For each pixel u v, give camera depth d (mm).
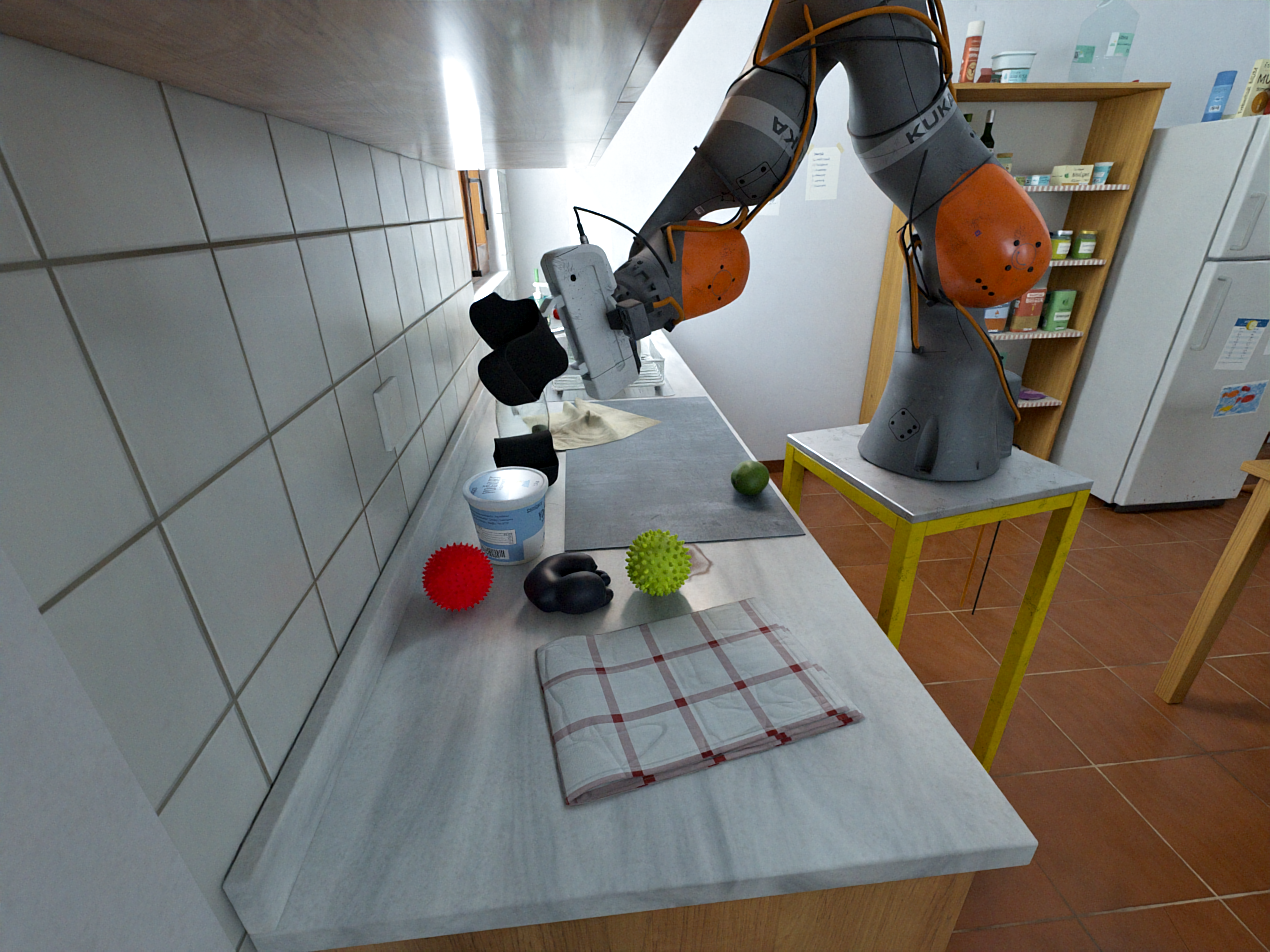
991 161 817
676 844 475
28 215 287
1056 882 1290
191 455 395
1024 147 2655
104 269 332
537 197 2565
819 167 2625
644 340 2228
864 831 482
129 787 327
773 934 508
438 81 400
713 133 782
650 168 2560
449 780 532
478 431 1362
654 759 539
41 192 295
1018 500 950
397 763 550
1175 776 1519
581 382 1642
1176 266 2404
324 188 637
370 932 433
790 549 875
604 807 506
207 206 429
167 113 392
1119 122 2508
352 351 689
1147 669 1863
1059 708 1728
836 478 1071
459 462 1136
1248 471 1461
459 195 1423
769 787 520
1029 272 838
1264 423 2598
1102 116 2585
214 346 428
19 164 284
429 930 439
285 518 513
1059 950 1174
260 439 481
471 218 1860
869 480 1004
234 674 428
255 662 455
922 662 1910
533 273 2699
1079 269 2750
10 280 276
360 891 447
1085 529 2651
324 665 570
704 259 783
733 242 799
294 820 457
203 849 384
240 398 456
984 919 1227
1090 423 2856
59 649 290
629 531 926
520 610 755
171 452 376
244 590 446
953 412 970
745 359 2978
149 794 341
